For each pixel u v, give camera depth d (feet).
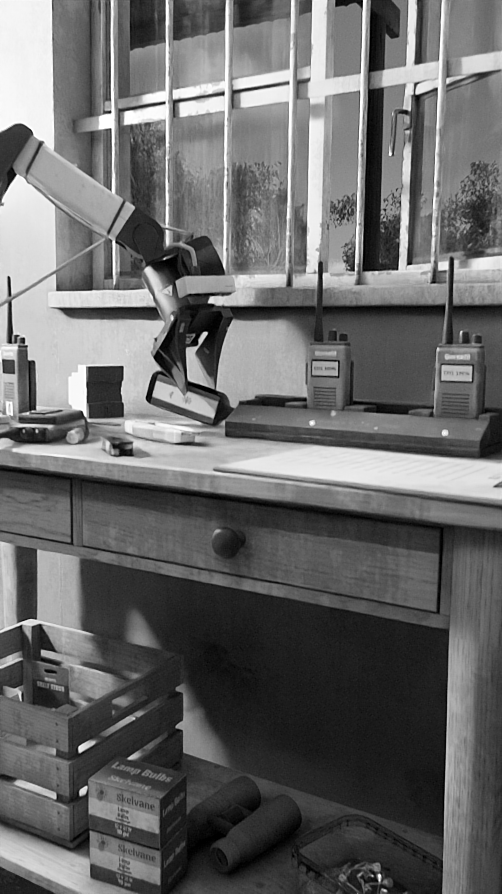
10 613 5.370
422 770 4.387
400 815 4.482
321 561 2.835
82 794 4.342
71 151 5.371
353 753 4.591
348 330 4.339
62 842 3.958
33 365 4.416
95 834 3.696
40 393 5.529
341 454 3.259
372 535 2.726
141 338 5.045
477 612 2.523
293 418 3.755
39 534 3.522
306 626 4.660
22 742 4.616
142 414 5.103
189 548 3.119
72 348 5.341
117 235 4.230
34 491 3.510
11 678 5.019
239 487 2.825
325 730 4.668
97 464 3.145
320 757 4.704
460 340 3.436
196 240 4.348
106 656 4.854
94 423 4.279
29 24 5.239
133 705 4.259
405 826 4.170
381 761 4.507
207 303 4.214
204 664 5.061
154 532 3.198
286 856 3.915
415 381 4.181
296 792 4.466
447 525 2.598
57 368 5.426
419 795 4.412
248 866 3.837
